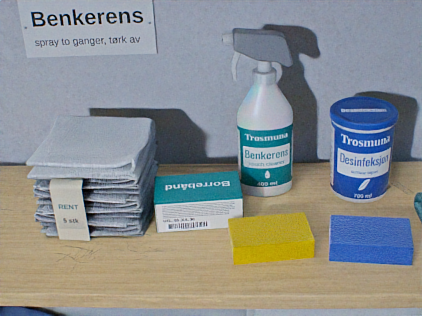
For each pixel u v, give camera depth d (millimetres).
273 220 891
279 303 805
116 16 1009
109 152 906
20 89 1083
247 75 1048
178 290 817
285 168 977
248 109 932
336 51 1021
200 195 910
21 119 1109
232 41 890
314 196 990
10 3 1012
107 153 904
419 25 992
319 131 1088
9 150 1140
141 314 1249
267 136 942
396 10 983
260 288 813
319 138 1095
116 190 904
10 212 988
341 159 947
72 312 1258
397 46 1010
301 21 1001
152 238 915
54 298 823
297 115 1077
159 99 1077
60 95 1084
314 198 985
